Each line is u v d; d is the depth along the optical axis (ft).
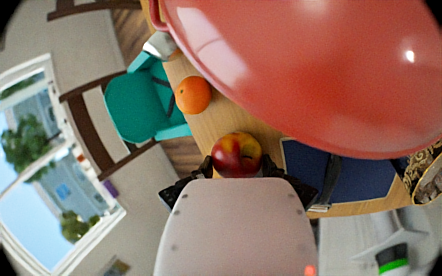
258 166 0.579
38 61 1.398
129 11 2.958
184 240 0.197
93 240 2.690
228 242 0.188
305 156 0.612
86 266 1.933
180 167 5.837
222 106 0.697
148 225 4.555
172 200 0.380
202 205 0.286
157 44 0.414
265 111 0.220
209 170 0.570
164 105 1.770
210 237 0.200
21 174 1.112
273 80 0.164
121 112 1.350
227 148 0.545
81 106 1.179
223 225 0.225
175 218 0.254
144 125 1.592
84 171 2.913
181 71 0.694
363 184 0.500
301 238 0.180
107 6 0.777
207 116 0.770
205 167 0.522
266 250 0.166
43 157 1.907
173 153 5.544
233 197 0.306
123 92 1.350
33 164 1.539
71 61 2.456
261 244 0.178
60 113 2.468
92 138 1.340
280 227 0.208
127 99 1.398
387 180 0.406
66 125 2.670
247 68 0.173
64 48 2.087
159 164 5.599
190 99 0.562
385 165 0.394
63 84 2.355
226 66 0.193
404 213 1.499
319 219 3.533
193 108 0.587
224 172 0.557
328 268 1.794
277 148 0.673
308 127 0.190
